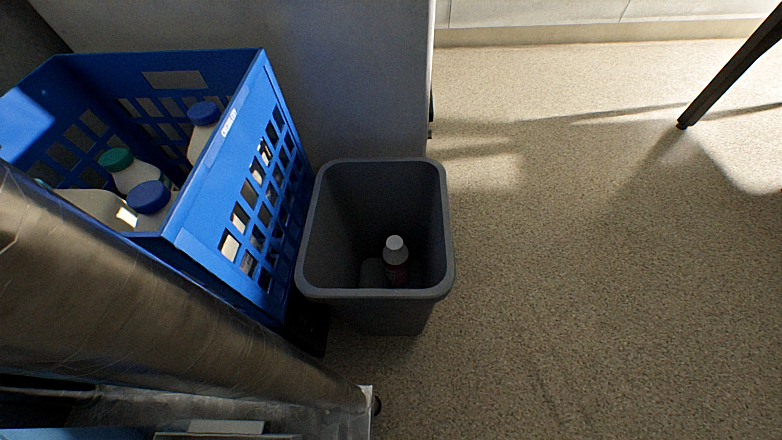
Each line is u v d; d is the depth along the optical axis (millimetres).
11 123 412
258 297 432
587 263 888
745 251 889
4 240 53
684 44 1559
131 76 490
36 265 58
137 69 480
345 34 496
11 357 62
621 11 1474
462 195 1052
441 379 731
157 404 533
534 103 1330
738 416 666
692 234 928
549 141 1188
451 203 1034
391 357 764
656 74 1417
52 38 544
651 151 1135
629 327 782
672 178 1057
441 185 560
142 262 84
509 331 788
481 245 936
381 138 678
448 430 673
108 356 77
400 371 745
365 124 647
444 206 532
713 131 1183
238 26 489
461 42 1607
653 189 1033
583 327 786
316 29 490
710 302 809
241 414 519
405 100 596
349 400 360
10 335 58
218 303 119
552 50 1578
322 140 686
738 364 724
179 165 765
